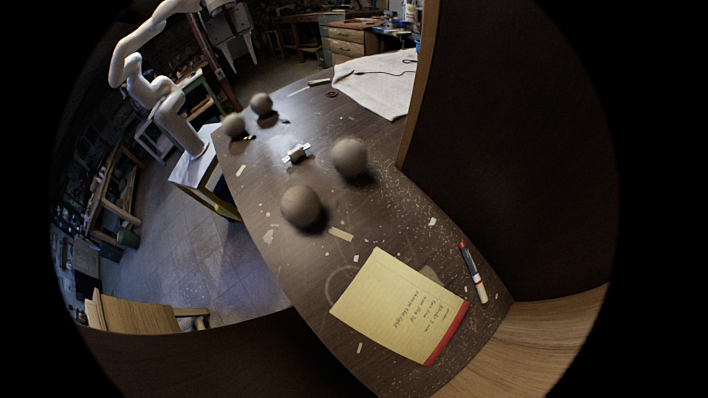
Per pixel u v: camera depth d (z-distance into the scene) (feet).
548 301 0.324
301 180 1.153
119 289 3.058
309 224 0.968
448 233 0.900
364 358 0.673
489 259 0.757
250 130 1.465
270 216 1.068
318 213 0.953
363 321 0.745
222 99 5.380
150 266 3.489
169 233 3.913
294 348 0.659
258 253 3.449
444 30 0.301
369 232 0.963
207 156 2.072
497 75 0.276
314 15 3.963
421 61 0.476
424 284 0.783
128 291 3.059
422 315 0.715
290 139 1.333
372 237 0.949
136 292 3.070
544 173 0.291
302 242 0.979
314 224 1.017
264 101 1.380
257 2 7.034
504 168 0.456
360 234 0.964
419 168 0.929
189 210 4.151
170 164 5.329
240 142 1.411
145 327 1.103
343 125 1.337
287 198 0.868
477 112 0.435
